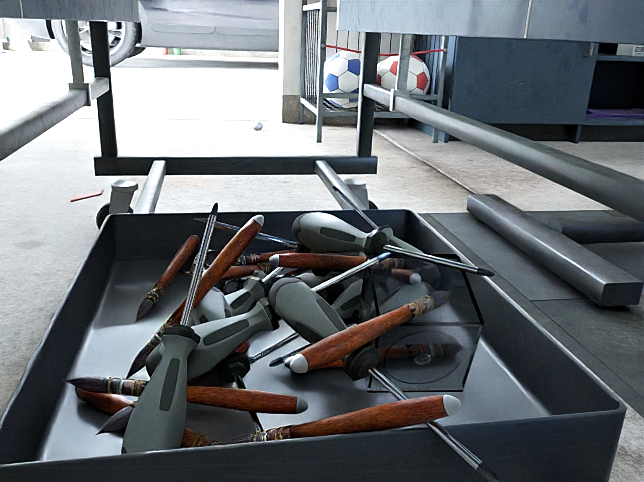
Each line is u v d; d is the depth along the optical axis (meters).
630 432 0.665
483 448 0.340
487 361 0.506
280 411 0.390
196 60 7.105
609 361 0.799
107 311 0.565
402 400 0.329
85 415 0.415
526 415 0.435
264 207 1.437
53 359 0.420
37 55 6.807
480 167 1.971
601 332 0.877
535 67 2.331
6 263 1.050
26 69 4.937
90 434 0.397
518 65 2.315
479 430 0.334
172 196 1.497
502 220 1.232
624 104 2.984
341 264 0.536
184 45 5.563
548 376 0.435
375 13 0.900
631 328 0.894
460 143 2.392
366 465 0.328
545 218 1.422
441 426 0.323
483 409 0.440
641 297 1.004
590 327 0.891
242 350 0.492
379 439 0.323
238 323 0.417
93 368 0.472
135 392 0.393
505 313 0.497
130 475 0.302
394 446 0.327
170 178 1.669
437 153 2.172
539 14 0.455
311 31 2.393
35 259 1.072
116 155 1.199
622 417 0.352
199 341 0.389
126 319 0.551
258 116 2.886
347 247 0.494
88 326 0.532
